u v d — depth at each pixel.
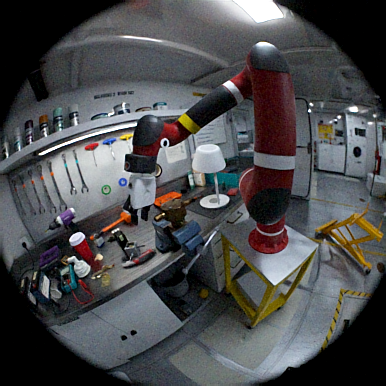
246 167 1.289
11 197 0.333
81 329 0.266
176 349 0.595
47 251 0.484
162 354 0.542
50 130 0.503
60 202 0.592
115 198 0.900
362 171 2.117
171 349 0.595
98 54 0.370
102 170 0.808
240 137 5.032
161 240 0.623
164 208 0.471
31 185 0.453
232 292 0.909
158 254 0.560
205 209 0.861
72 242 0.475
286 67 0.189
